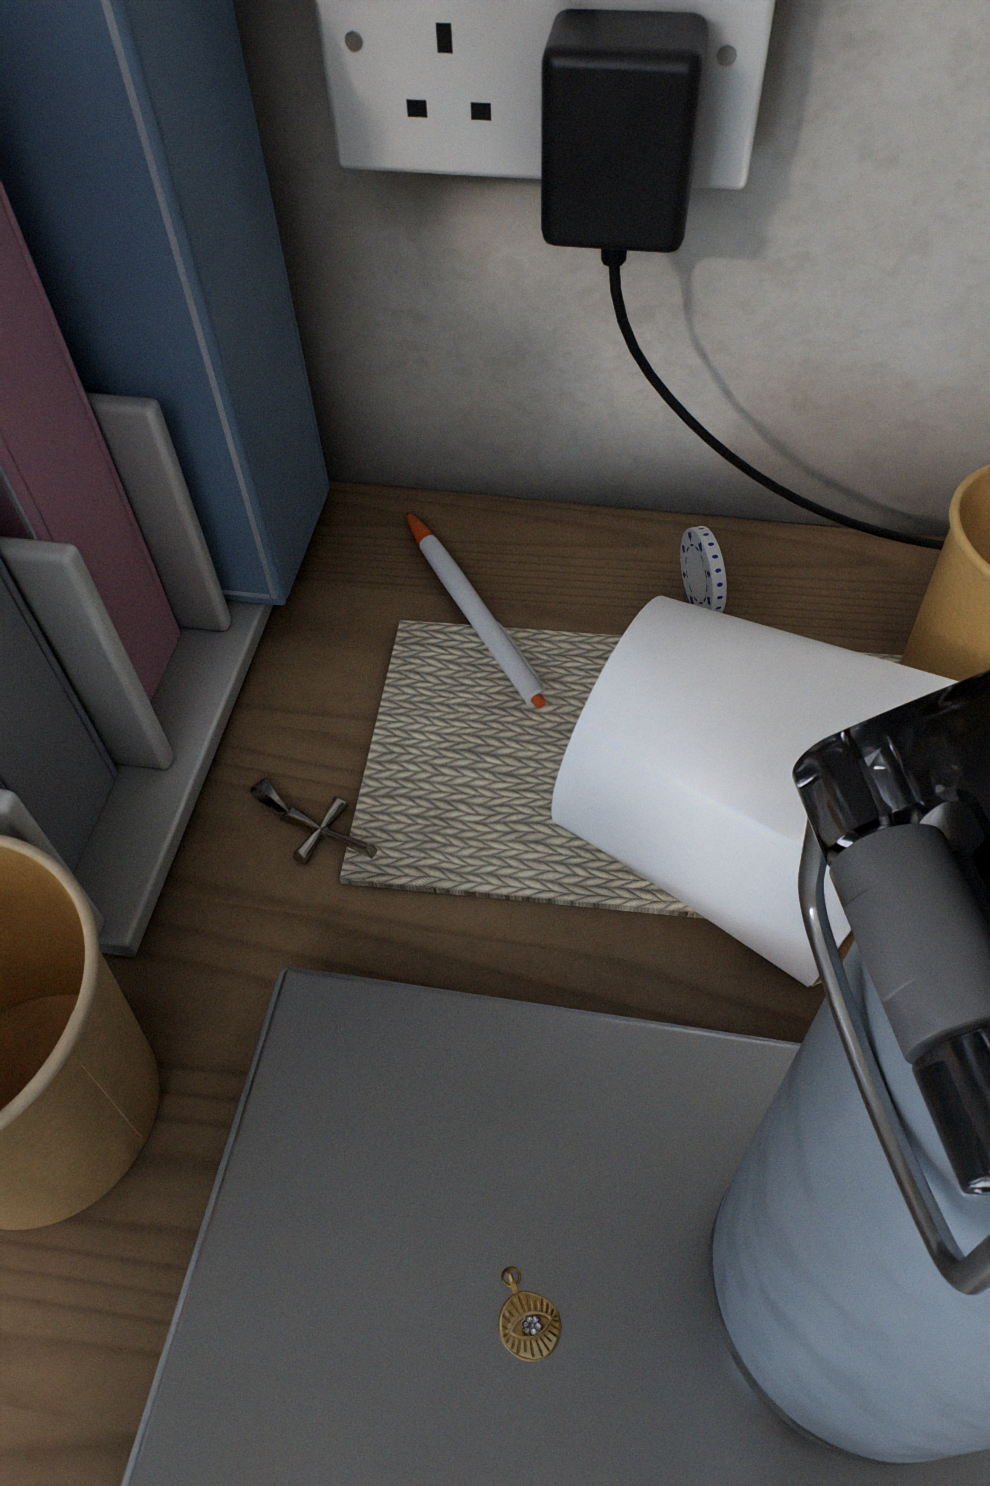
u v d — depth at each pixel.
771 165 0.407
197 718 0.444
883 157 0.398
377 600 0.498
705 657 0.354
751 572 0.500
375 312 0.486
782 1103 0.204
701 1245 0.302
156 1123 0.362
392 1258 0.303
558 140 0.339
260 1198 0.313
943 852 0.106
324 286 0.480
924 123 0.386
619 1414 0.279
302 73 0.409
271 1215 0.310
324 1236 0.307
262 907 0.408
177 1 0.320
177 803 0.419
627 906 0.399
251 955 0.396
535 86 0.360
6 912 0.342
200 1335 0.293
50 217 0.344
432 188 0.436
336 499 0.539
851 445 0.499
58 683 0.376
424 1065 0.334
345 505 0.536
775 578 0.498
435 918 0.402
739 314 0.457
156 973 0.393
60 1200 0.329
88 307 0.369
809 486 0.522
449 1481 0.272
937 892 0.102
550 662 0.468
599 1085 0.329
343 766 0.444
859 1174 0.157
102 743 0.412
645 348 0.477
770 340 0.464
